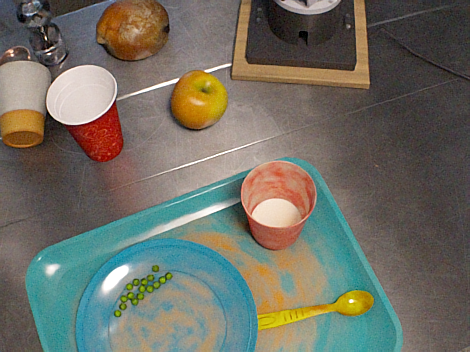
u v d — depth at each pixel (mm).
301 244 582
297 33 663
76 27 752
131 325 543
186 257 571
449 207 600
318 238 585
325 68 681
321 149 642
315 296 554
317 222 593
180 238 590
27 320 553
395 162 630
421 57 699
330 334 535
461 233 585
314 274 566
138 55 698
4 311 558
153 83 696
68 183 631
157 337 536
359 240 586
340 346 528
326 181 621
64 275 573
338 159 635
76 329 527
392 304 551
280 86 687
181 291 559
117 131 609
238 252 580
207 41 727
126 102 684
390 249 580
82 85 595
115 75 705
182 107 604
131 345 533
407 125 654
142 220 589
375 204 606
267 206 582
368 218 598
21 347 539
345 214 601
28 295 546
